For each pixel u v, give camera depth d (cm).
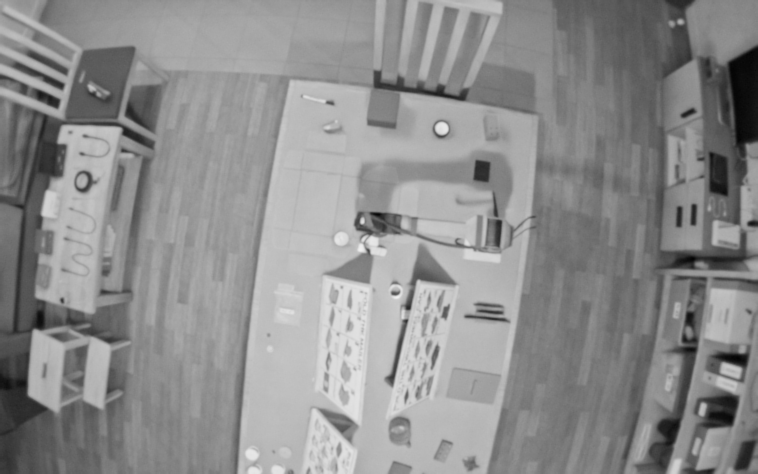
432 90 171.2
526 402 212.6
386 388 140.3
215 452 211.0
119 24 223.4
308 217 142.7
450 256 142.4
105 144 176.9
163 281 215.6
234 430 211.7
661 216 217.4
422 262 142.3
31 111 174.3
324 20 222.7
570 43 222.4
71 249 174.4
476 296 141.8
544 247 216.6
